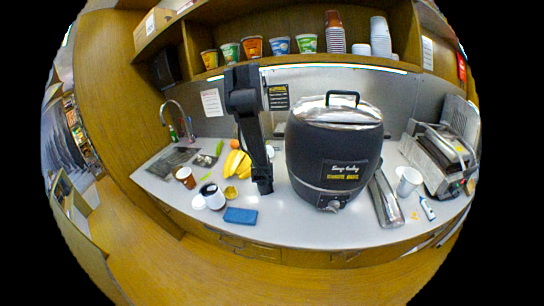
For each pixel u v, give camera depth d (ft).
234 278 2.296
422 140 1.082
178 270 2.307
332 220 1.093
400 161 1.461
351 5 1.127
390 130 1.911
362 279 1.503
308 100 1.183
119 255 1.961
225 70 0.907
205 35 1.857
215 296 1.753
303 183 1.135
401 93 1.510
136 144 2.422
